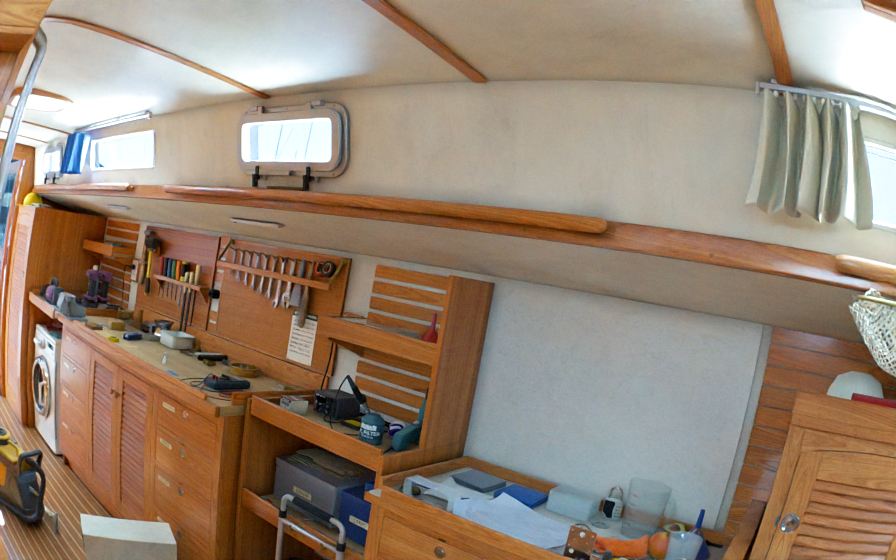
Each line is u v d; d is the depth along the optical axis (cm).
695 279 132.1
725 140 109.4
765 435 149.3
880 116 87.1
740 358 155.3
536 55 117.0
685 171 115.6
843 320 121.8
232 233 275.6
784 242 106.4
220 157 202.1
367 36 123.5
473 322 192.7
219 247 283.6
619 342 175.4
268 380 249.5
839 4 59.8
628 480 170.4
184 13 118.8
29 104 212.8
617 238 125.6
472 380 198.2
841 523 100.6
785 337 148.5
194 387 210.3
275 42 133.9
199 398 197.9
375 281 226.7
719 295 138.6
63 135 296.1
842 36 68.7
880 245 93.6
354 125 163.3
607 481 173.9
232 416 198.4
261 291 259.4
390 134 156.7
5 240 350.3
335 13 113.7
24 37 50.2
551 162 132.5
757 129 104.9
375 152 160.8
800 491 107.3
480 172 143.5
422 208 147.9
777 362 149.3
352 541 189.0
